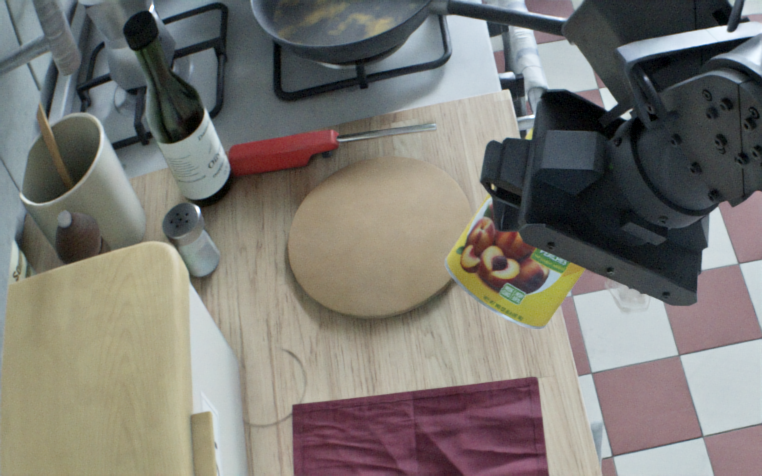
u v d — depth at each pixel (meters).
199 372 0.767
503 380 0.914
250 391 0.905
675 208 0.494
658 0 0.440
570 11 2.362
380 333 0.935
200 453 0.692
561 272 0.596
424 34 1.139
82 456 0.669
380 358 0.923
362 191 0.996
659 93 0.425
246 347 0.925
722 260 2.045
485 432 0.891
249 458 0.875
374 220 0.980
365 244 0.967
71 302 0.729
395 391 0.908
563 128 0.534
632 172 0.489
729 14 0.451
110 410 0.687
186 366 0.720
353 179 1.003
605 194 0.512
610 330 1.969
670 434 1.873
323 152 1.012
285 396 0.904
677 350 1.954
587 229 0.524
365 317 0.936
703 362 1.941
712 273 2.031
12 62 0.315
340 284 0.946
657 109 0.418
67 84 1.083
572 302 1.995
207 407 0.770
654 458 1.851
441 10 1.042
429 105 1.060
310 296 0.944
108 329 0.718
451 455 0.880
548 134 0.513
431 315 0.944
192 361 0.752
